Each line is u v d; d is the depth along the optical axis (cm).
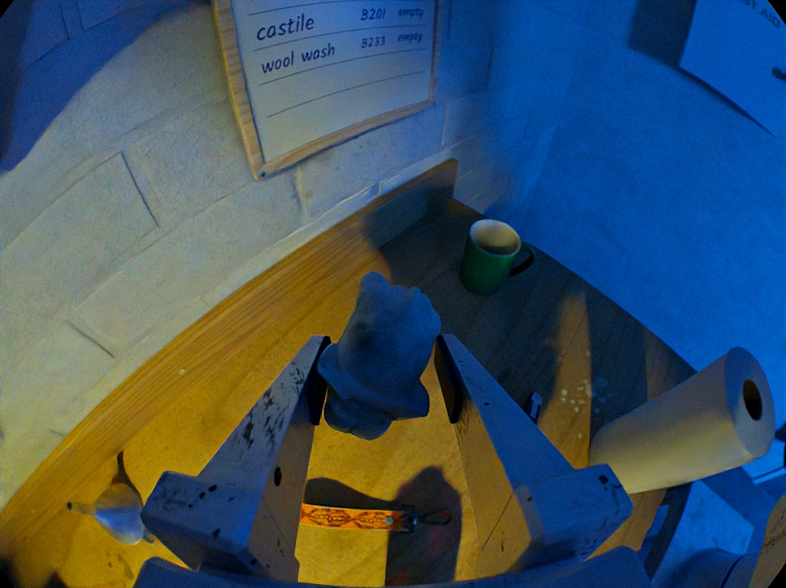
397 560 26.1
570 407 36.6
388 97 34.8
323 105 29.1
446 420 36.3
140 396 29.7
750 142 41.7
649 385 37.5
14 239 11.9
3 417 13.3
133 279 24.5
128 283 24.2
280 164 29.6
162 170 21.4
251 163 27.2
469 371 8.1
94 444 25.4
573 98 85.2
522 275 50.5
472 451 6.5
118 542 21.7
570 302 47.2
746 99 30.8
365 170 42.2
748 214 53.7
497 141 68.0
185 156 22.4
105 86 12.9
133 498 25.6
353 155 38.6
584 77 76.7
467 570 25.0
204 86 19.6
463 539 27.4
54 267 16.4
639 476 22.6
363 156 40.1
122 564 19.8
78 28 7.9
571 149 99.0
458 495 30.7
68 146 13.0
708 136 54.3
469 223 58.2
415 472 32.5
